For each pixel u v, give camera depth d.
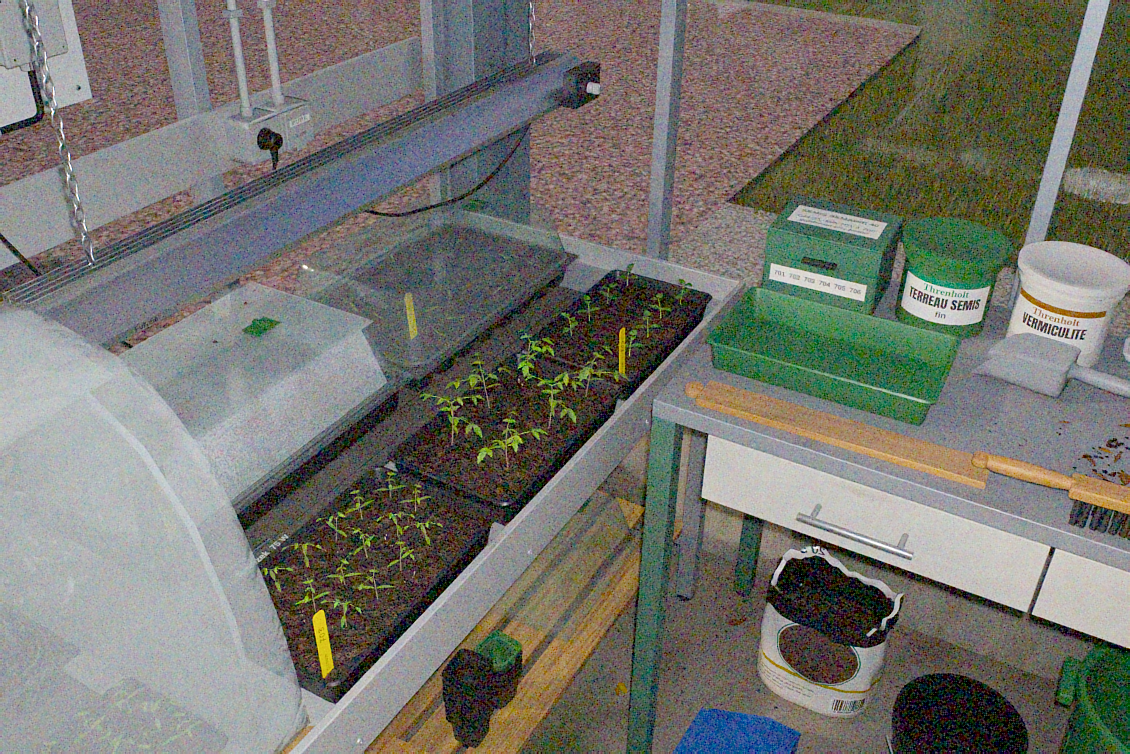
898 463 1.435
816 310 1.726
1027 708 2.167
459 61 2.137
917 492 1.405
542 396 1.693
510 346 1.895
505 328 1.951
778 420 1.503
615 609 2.126
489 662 1.775
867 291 1.749
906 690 1.931
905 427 1.514
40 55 1.292
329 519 1.362
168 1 1.615
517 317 1.988
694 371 1.635
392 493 1.464
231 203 1.305
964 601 2.245
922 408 1.491
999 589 1.415
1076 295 1.588
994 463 1.350
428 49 2.107
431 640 1.281
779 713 2.152
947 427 1.515
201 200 1.800
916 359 1.670
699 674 2.239
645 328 1.887
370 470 1.496
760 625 2.364
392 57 2.075
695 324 1.955
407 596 1.309
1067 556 1.338
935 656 2.289
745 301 1.739
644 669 1.870
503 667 1.842
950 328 1.722
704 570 2.516
